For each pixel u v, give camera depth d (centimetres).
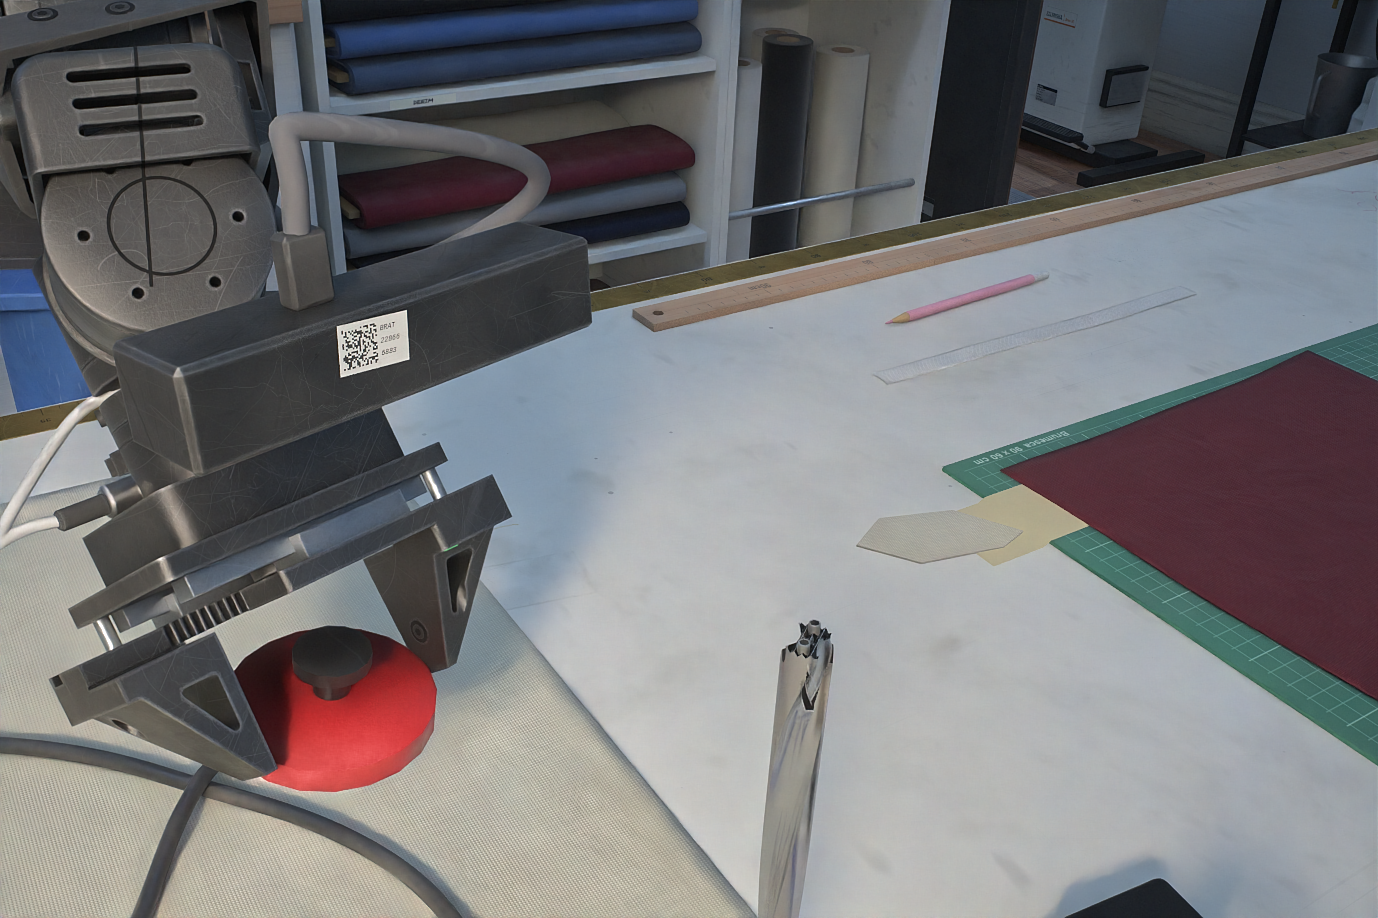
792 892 35.3
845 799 52.2
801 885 35.5
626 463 73.6
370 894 47.0
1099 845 50.6
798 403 80.6
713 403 80.1
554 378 82.1
